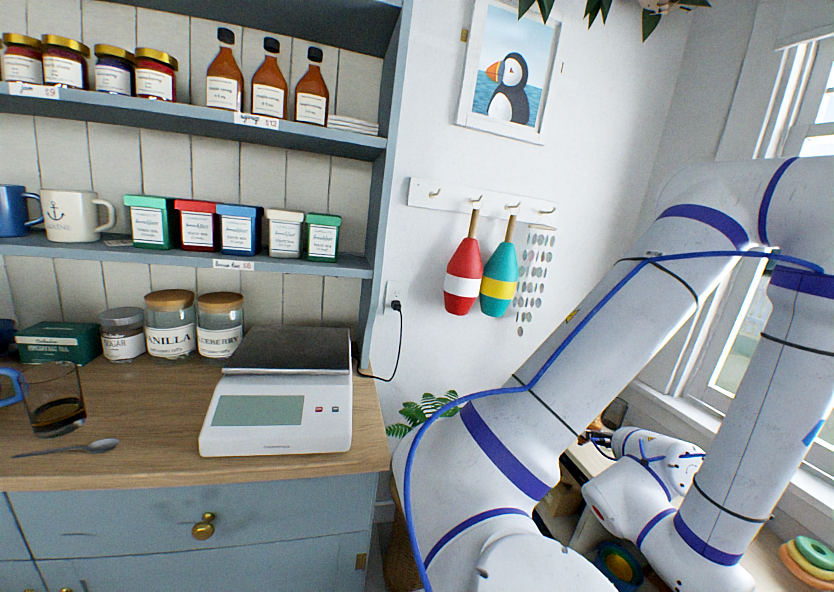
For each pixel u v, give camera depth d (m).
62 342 0.581
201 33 0.608
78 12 0.543
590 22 0.755
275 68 0.560
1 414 0.448
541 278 1.037
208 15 0.586
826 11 0.570
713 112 0.834
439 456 0.399
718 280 0.371
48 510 0.396
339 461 0.479
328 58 0.680
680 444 0.535
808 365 0.310
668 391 0.926
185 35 0.602
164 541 0.457
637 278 0.384
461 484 0.363
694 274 0.361
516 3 0.741
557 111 0.875
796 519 0.605
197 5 0.553
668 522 0.461
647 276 0.378
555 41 0.804
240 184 0.737
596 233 1.038
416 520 0.365
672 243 0.379
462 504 0.342
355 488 0.517
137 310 0.655
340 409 0.512
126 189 0.658
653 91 0.931
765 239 0.352
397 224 0.862
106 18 0.559
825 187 0.286
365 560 0.572
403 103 0.772
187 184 0.686
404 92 0.764
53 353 0.583
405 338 0.977
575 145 0.921
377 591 0.957
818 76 0.662
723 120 0.810
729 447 0.377
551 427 0.368
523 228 0.963
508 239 0.889
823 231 0.289
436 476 0.384
